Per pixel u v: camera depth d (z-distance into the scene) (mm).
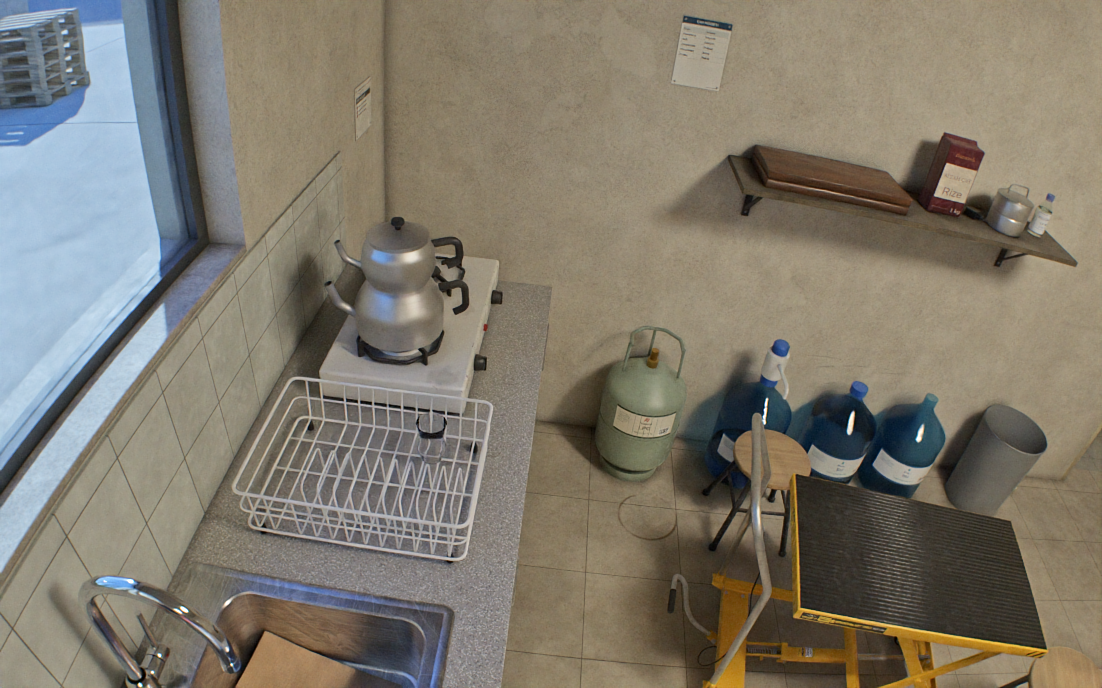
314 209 1585
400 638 1126
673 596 1974
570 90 1982
